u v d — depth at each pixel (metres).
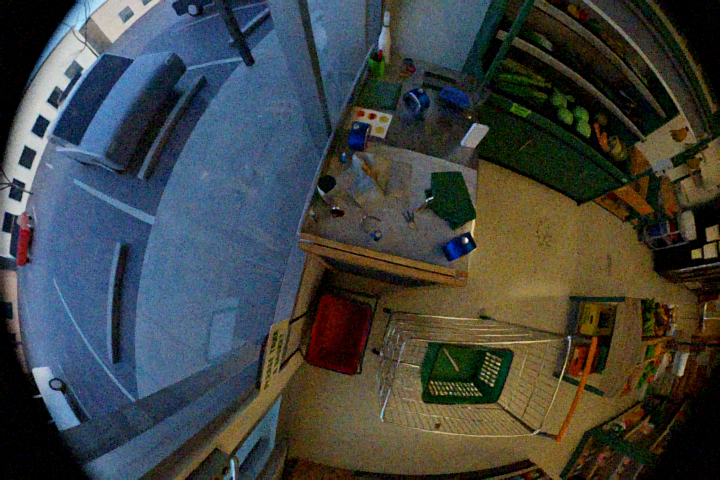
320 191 0.652
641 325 0.653
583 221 1.711
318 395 1.372
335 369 1.047
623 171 1.035
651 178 1.167
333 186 0.640
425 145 0.816
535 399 1.330
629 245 1.672
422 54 1.470
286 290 0.970
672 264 1.151
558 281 1.575
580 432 1.139
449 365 0.987
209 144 1.800
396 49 1.483
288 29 0.385
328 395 1.375
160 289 1.484
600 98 0.787
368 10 0.864
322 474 1.076
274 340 0.603
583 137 1.039
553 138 1.133
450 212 0.744
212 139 1.813
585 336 1.303
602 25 0.421
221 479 0.232
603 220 1.727
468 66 1.303
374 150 0.803
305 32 0.406
